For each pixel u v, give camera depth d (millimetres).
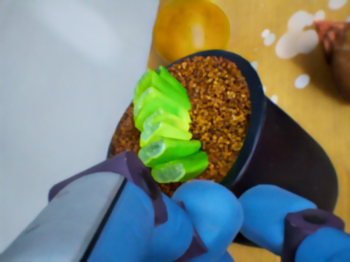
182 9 372
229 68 220
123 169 88
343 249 117
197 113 232
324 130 300
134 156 97
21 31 401
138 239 69
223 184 194
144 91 224
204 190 123
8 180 359
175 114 230
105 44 469
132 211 75
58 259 51
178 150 203
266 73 358
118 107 461
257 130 194
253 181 208
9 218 352
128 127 265
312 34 343
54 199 77
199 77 242
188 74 247
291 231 131
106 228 63
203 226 120
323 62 324
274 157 213
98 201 70
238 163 193
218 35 373
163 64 464
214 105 222
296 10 365
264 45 374
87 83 440
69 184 84
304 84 327
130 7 510
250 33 392
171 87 232
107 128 444
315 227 128
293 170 225
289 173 223
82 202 69
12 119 374
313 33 342
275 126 217
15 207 358
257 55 374
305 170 233
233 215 122
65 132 408
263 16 390
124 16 500
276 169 215
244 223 147
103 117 444
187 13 369
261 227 141
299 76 334
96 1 475
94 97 442
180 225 107
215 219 120
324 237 123
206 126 220
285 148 220
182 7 373
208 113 223
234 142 205
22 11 407
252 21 397
